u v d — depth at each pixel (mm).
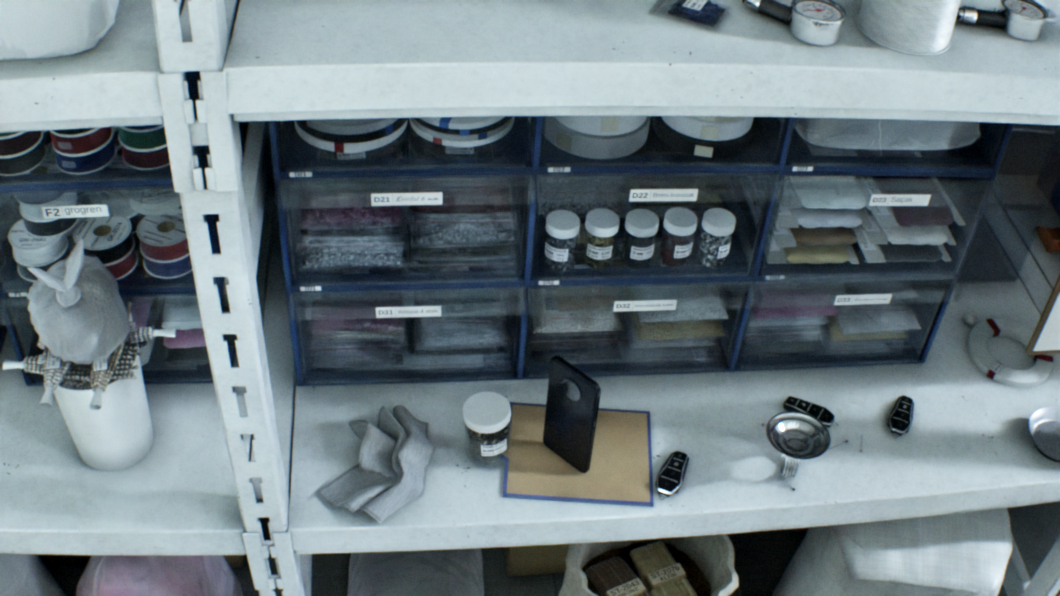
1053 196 2043
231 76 973
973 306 1820
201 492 1450
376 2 1071
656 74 1020
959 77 1052
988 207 2033
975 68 1061
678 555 1789
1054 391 1681
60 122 984
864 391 1661
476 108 1028
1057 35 1138
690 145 1410
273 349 1653
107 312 1309
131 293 1464
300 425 1548
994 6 1173
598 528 1477
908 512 1539
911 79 1049
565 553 2094
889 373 1692
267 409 1266
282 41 1008
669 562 1738
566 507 1474
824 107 1059
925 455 1572
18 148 1312
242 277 1127
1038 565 2124
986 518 1703
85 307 1295
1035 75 1064
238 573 2083
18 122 977
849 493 1515
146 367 1607
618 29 1057
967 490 1528
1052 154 2038
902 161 1451
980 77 1054
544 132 1426
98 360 1327
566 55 1015
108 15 976
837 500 1505
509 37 1033
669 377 1660
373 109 1017
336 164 1366
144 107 978
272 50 995
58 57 976
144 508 1422
